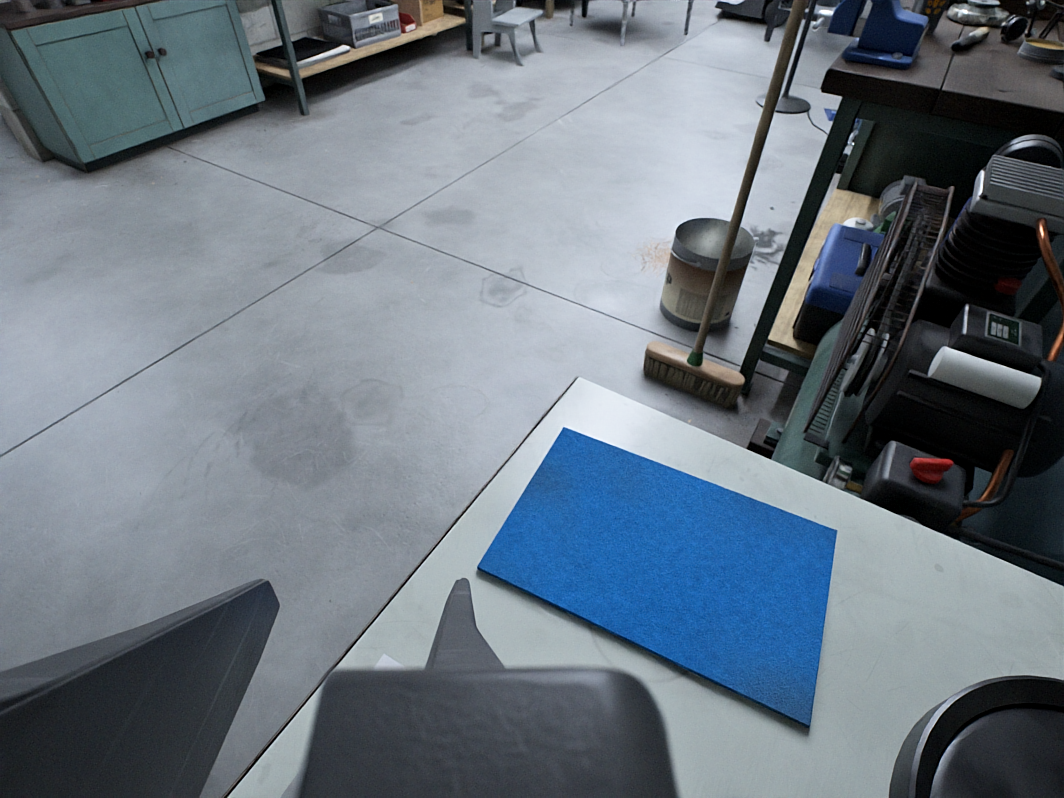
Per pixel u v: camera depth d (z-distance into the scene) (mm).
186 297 1987
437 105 3326
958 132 1099
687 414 1668
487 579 338
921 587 342
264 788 263
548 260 2216
